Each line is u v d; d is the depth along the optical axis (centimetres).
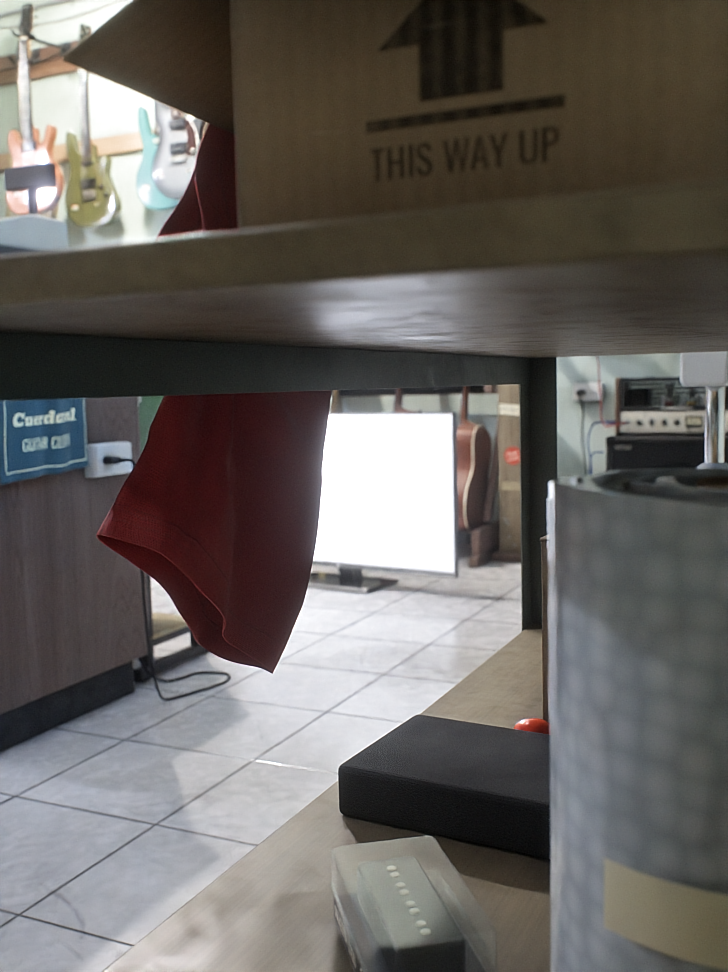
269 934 52.9
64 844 157.9
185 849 155.1
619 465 365.5
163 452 57.0
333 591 347.6
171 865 150.0
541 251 23.8
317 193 34.5
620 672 33.7
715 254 22.5
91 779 184.1
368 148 33.6
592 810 35.4
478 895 56.3
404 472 339.7
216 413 60.6
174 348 54.4
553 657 38.4
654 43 29.7
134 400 231.7
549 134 31.2
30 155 480.5
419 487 337.1
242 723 212.8
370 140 33.6
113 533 54.3
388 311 37.4
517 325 48.8
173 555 55.3
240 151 35.6
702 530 31.3
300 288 27.9
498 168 31.9
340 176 34.1
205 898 56.8
